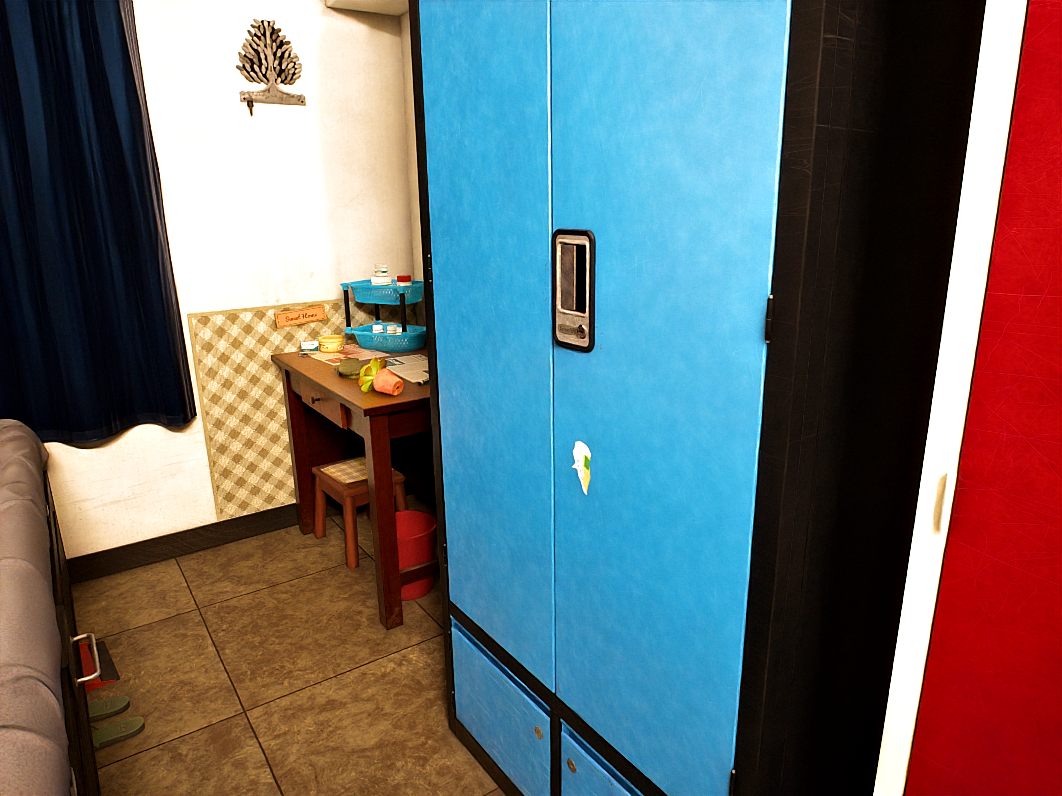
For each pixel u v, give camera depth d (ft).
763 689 2.953
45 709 3.113
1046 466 1.960
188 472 8.749
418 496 10.402
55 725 3.118
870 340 2.843
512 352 4.116
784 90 2.424
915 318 3.018
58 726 3.172
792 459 2.689
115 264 7.724
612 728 3.923
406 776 5.421
